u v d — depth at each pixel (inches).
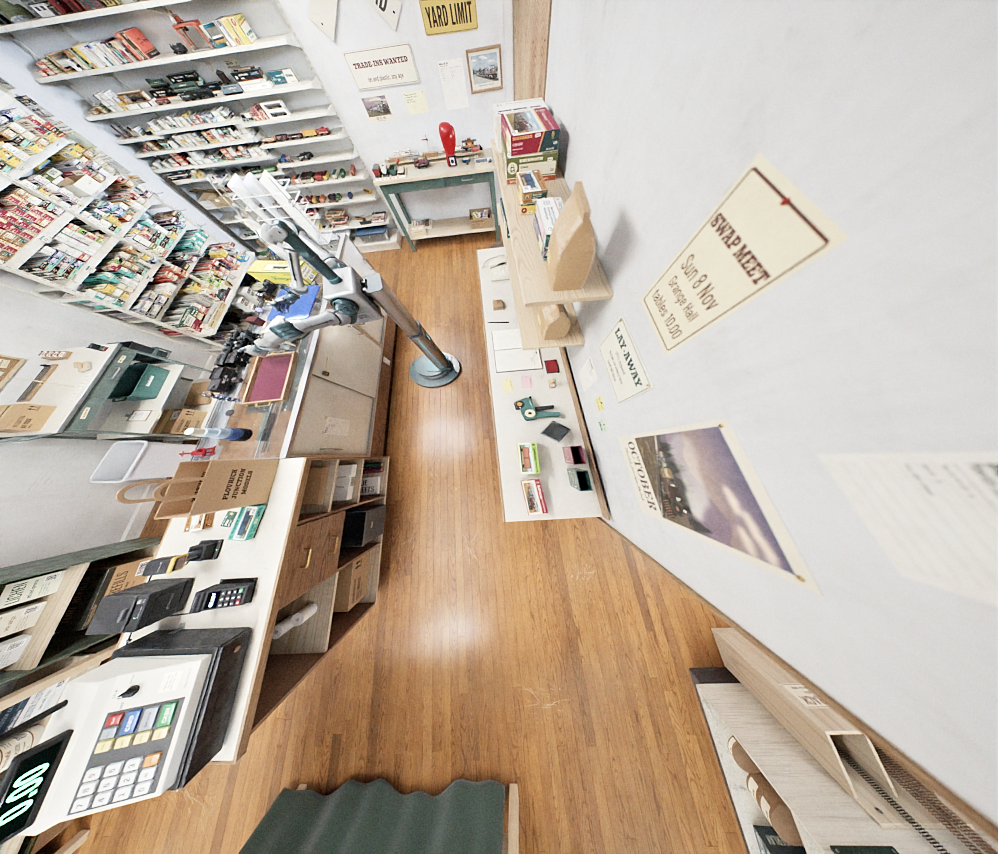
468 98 81.93
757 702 45.88
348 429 63.24
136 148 86.72
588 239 20.33
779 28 9.57
